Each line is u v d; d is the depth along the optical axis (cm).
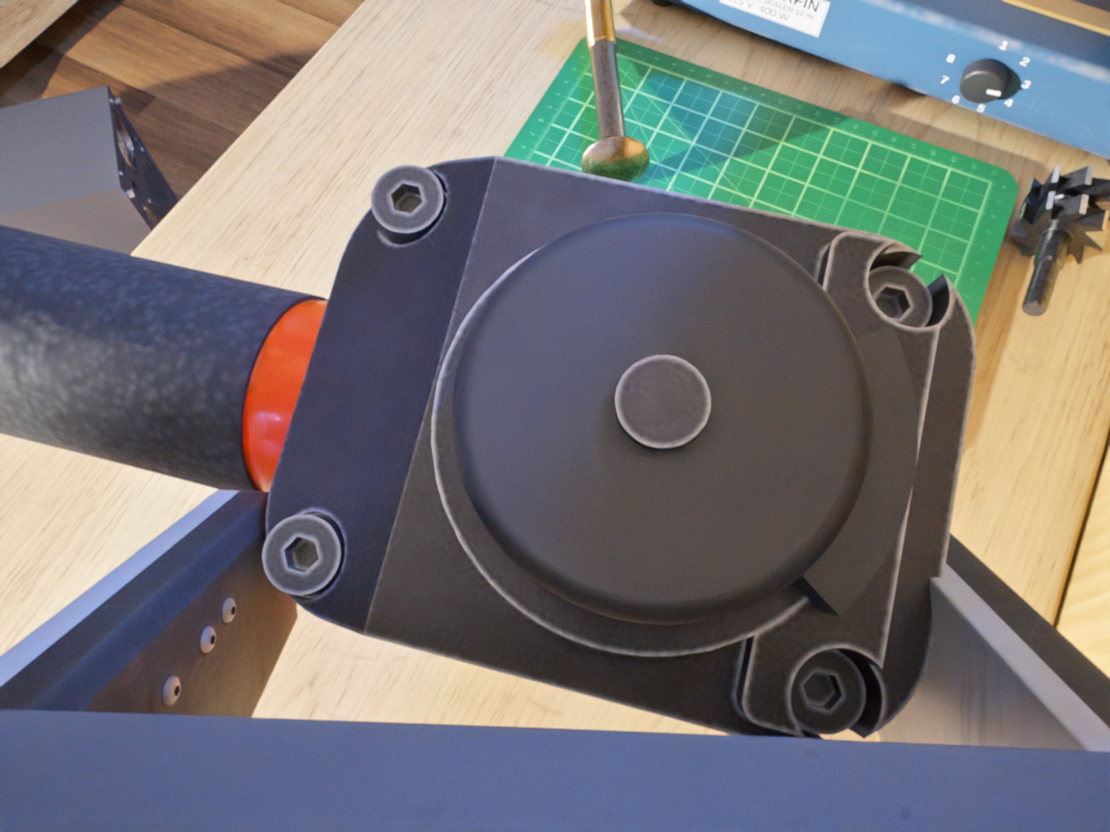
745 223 9.2
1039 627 7.4
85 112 120.6
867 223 51.3
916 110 55.8
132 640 7.4
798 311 7.4
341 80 57.5
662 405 7.1
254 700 9.9
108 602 7.8
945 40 51.7
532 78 57.4
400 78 57.5
